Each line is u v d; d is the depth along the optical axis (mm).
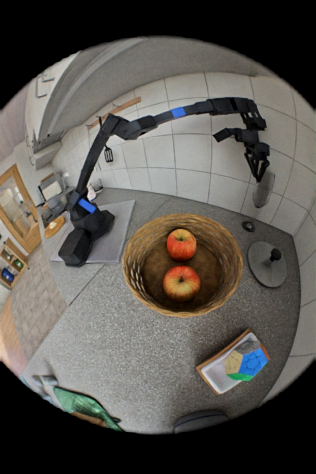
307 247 159
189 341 161
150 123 161
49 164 1166
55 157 980
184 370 113
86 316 210
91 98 179
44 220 650
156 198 549
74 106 178
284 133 98
